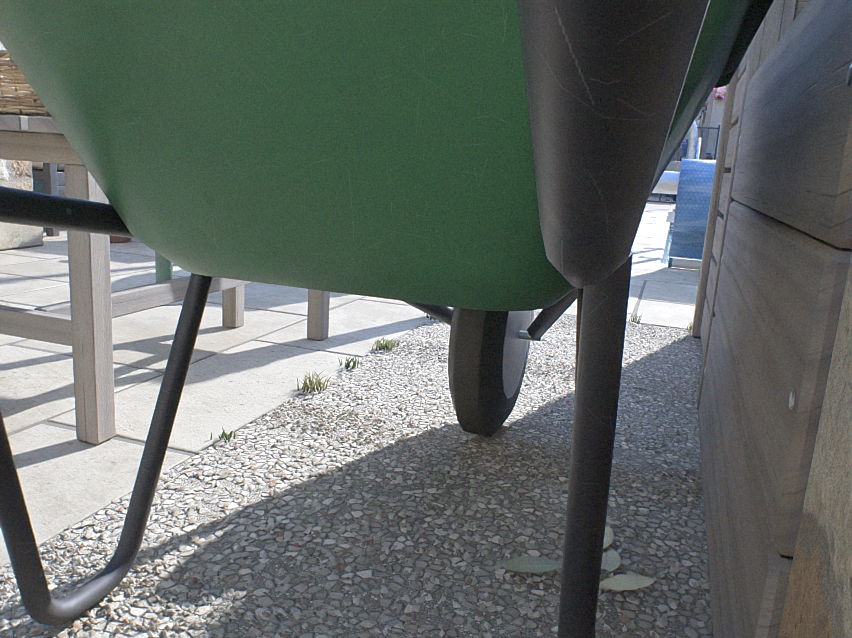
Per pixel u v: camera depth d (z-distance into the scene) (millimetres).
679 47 95
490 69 398
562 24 88
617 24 85
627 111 107
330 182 484
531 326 1130
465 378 1046
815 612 345
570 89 103
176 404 740
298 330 1827
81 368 1048
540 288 516
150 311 1937
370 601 740
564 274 211
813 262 465
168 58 460
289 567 791
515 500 983
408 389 1426
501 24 380
